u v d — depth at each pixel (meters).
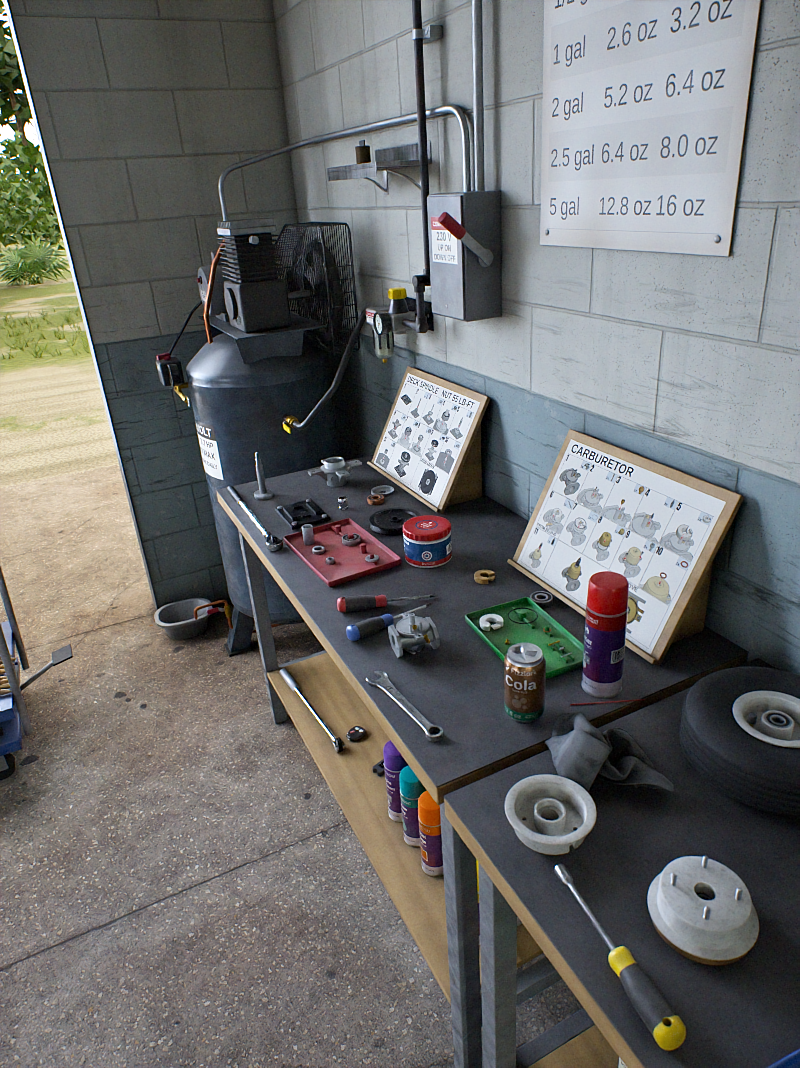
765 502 1.207
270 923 1.857
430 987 1.684
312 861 2.021
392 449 2.215
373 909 1.875
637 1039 0.743
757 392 1.168
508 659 1.150
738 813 0.993
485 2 1.529
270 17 2.558
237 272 2.286
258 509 2.054
